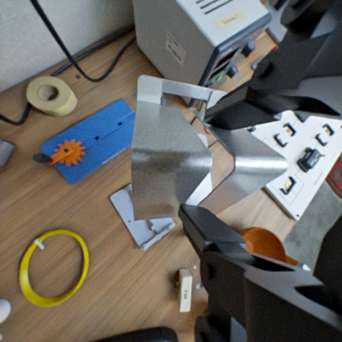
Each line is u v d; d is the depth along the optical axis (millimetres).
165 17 216
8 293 216
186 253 280
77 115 278
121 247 258
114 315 240
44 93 260
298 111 51
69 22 255
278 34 421
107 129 266
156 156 52
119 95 302
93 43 311
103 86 298
